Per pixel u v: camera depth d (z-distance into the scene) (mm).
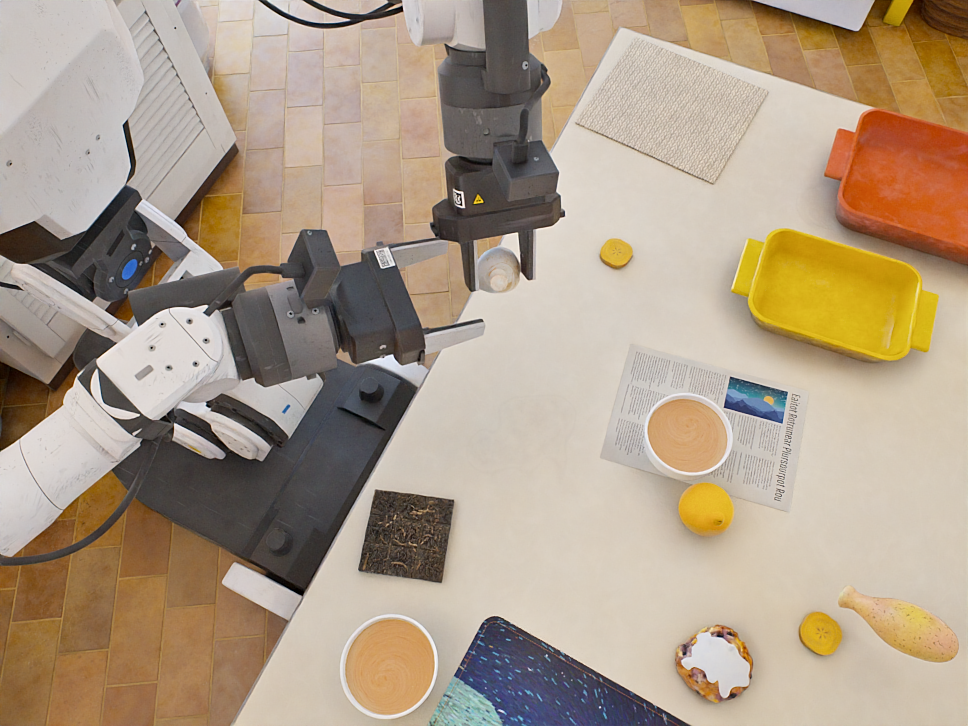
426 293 2013
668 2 2432
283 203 2136
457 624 923
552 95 2282
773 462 1000
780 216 1157
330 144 2218
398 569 940
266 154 2207
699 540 960
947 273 1112
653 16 2408
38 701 1621
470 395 1045
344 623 926
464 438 1020
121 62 775
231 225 2108
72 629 1679
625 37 1311
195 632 1673
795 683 891
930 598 928
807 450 1006
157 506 1614
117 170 875
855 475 992
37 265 998
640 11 2417
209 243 2085
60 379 1908
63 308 1031
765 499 980
